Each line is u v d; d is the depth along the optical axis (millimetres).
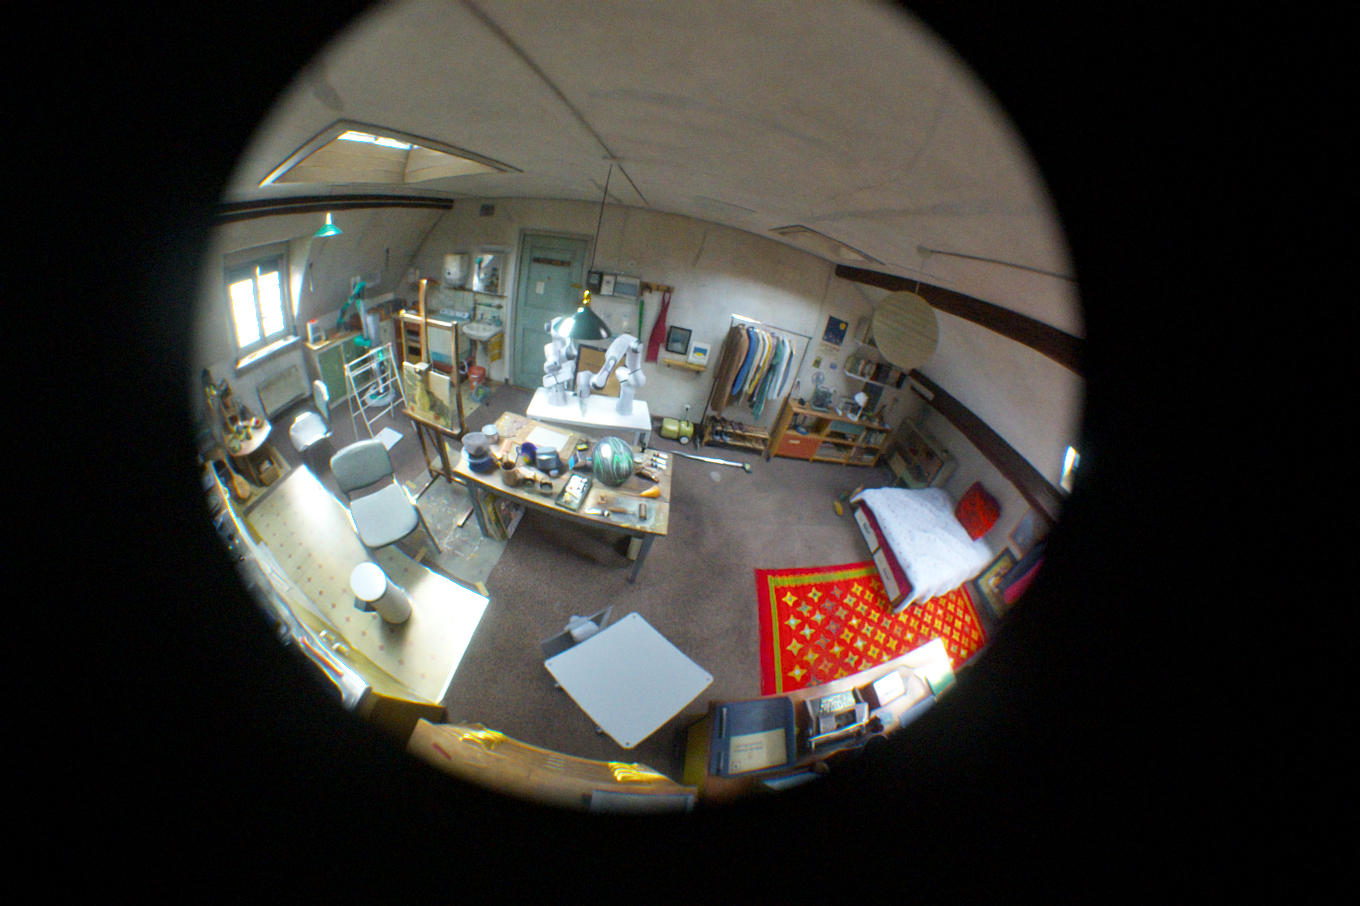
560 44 302
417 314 3386
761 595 1723
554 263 3354
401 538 1223
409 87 336
